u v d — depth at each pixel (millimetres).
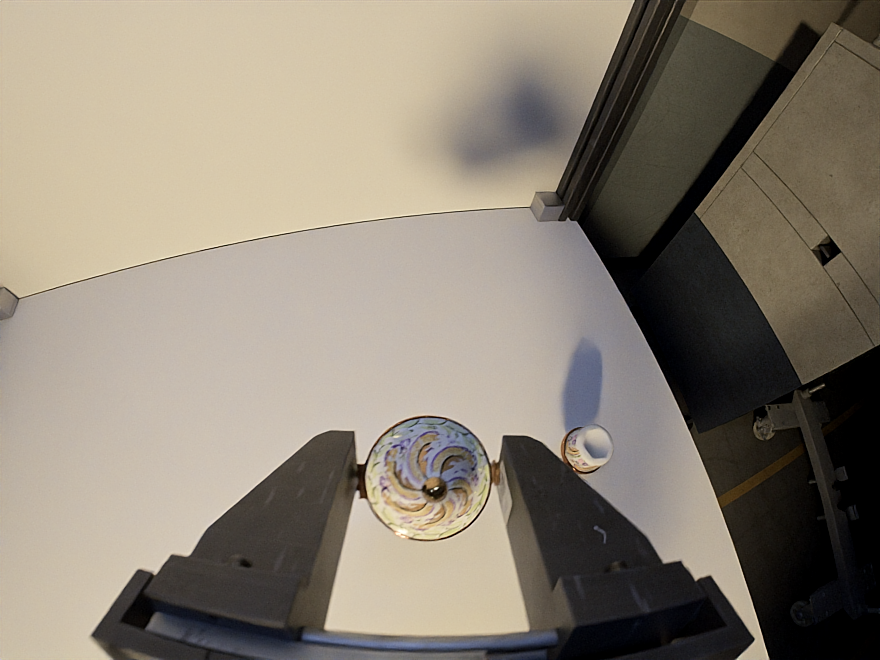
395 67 329
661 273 1388
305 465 114
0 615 194
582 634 59
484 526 337
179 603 54
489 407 402
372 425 376
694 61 799
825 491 1100
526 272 507
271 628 55
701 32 713
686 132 1054
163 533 285
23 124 216
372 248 495
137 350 377
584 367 441
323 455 120
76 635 211
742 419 1455
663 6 267
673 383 1508
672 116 987
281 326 420
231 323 413
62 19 167
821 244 728
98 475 297
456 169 479
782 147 750
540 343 451
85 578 242
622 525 92
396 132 404
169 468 319
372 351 419
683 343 1321
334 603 284
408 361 418
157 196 363
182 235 428
